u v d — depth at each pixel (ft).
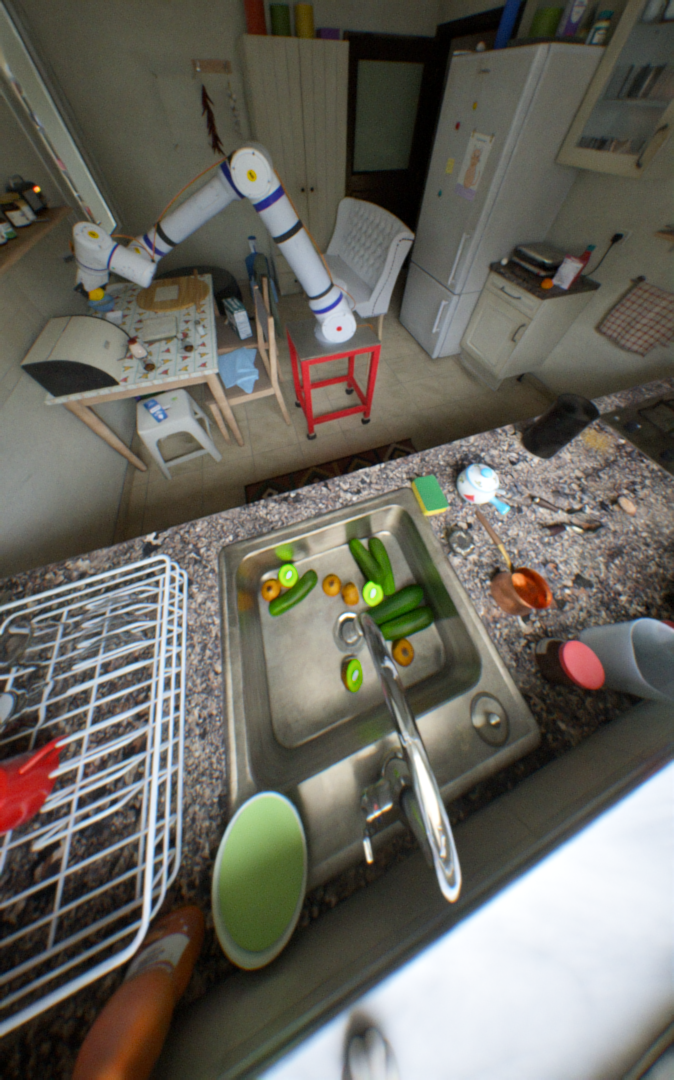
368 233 8.467
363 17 7.666
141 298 5.858
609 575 2.153
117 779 1.482
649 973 0.829
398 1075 0.710
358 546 2.652
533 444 2.797
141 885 1.285
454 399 7.480
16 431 3.524
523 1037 0.770
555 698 1.705
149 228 9.440
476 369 8.172
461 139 5.676
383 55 7.922
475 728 1.604
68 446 4.313
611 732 1.571
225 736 1.579
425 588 2.419
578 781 1.350
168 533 2.313
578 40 4.278
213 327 5.283
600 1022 0.784
